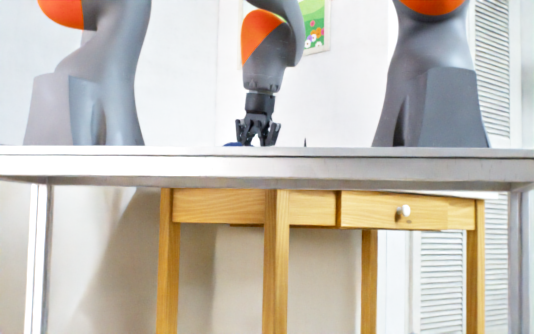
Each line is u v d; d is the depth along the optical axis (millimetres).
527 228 1522
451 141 1289
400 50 1422
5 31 2990
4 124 2970
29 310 1697
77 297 1957
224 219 1889
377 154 1252
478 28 3406
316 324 2583
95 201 2008
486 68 3453
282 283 1733
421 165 1239
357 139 3030
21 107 3023
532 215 3601
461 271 3208
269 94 1823
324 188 1606
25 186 1871
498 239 3446
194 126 3638
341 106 3109
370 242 2654
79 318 1957
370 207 1963
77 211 1969
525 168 1209
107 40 1499
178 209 2038
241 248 2362
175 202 2051
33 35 3074
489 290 3368
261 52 1781
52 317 1905
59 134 1412
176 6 3596
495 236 3416
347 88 3092
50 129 1422
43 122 1431
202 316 2241
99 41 1499
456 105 1295
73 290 1950
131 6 1519
